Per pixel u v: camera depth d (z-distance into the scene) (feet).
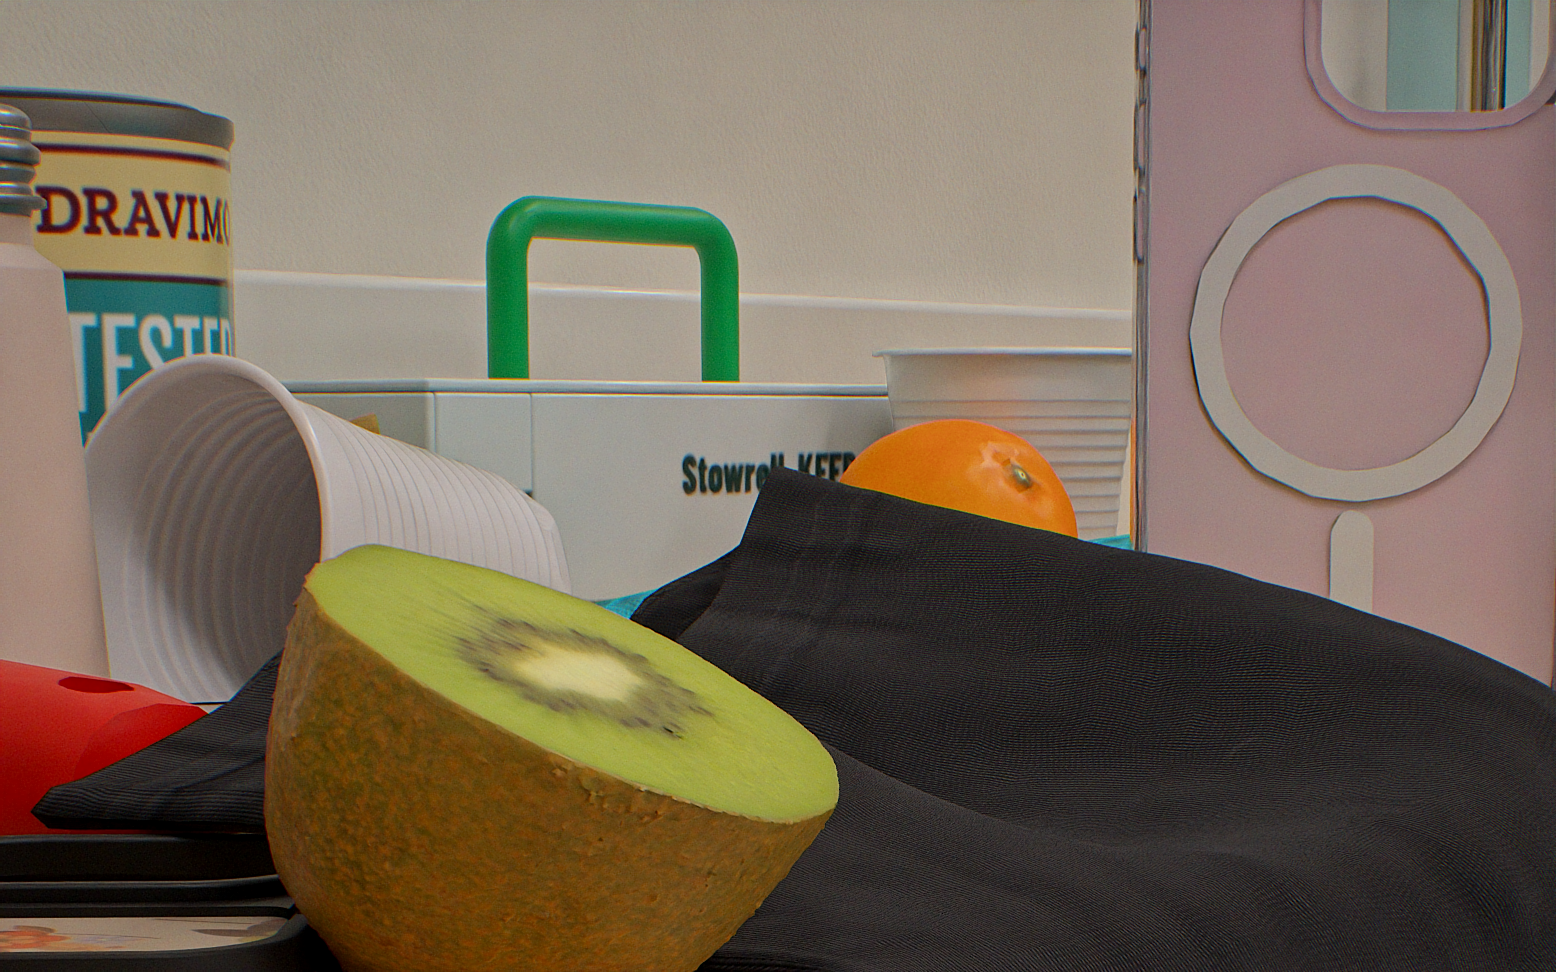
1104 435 2.842
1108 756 1.533
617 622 1.167
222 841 1.238
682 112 3.382
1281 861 1.308
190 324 2.270
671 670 1.141
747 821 1.028
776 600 1.668
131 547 2.112
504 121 3.185
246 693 1.326
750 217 3.479
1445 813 1.395
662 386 2.756
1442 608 1.934
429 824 1.005
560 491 2.675
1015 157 3.834
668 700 1.101
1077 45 3.910
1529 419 1.919
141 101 2.237
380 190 3.068
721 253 2.992
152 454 2.094
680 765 1.042
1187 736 1.528
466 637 1.061
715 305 3.002
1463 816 1.397
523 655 1.071
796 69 3.516
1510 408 1.918
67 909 1.098
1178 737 1.529
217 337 2.306
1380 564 1.930
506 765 0.993
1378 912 1.313
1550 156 1.898
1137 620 1.602
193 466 2.115
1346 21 5.229
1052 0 3.863
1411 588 1.932
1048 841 1.276
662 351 3.315
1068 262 3.935
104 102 2.191
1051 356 2.793
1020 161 3.843
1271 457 1.920
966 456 2.630
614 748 1.025
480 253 3.176
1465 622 1.936
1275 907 1.271
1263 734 1.510
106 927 1.077
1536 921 1.383
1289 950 1.258
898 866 1.220
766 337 3.439
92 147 2.193
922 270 3.716
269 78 2.953
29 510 1.888
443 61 3.116
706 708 1.117
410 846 1.010
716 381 3.012
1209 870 1.278
